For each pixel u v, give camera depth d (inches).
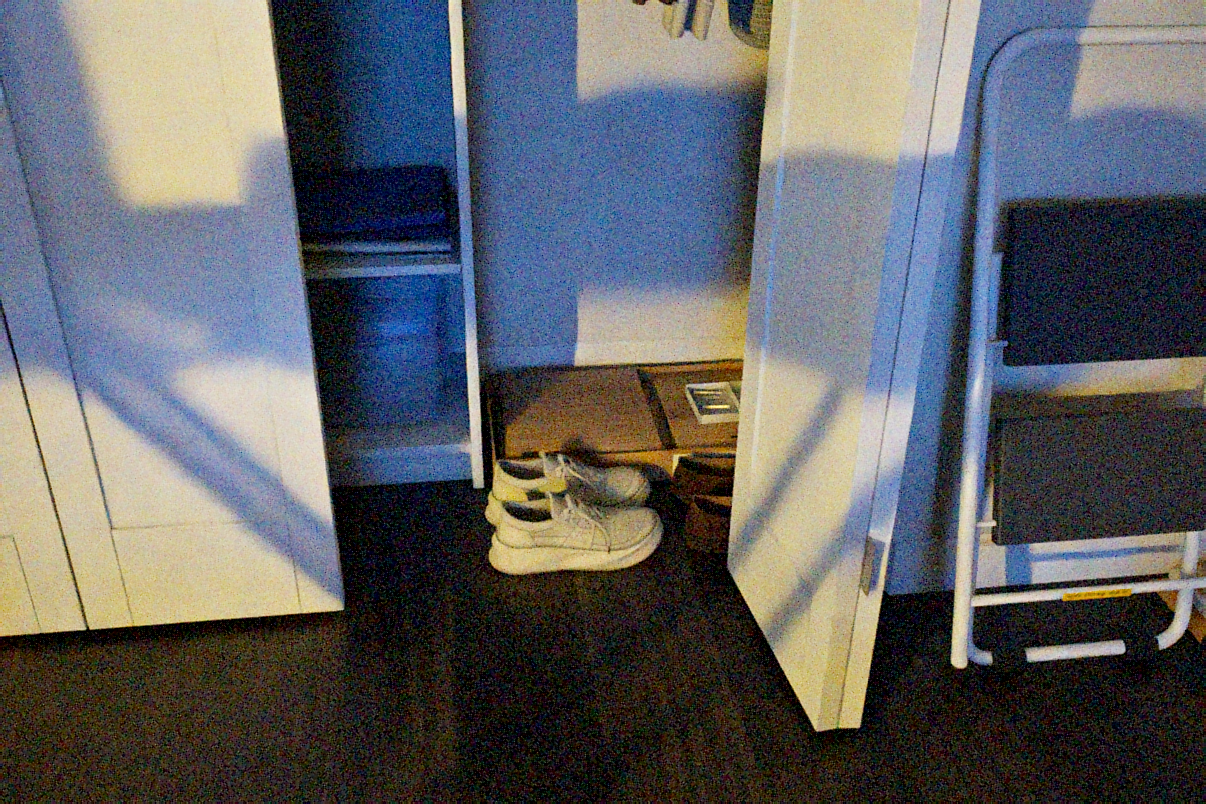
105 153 52.90
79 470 60.37
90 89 51.44
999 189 58.26
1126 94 56.68
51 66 50.75
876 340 48.36
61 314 56.37
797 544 59.97
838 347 52.35
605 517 71.90
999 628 67.61
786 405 59.39
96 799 55.63
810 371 55.83
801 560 59.65
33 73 50.79
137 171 53.50
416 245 71.99
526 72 80.13
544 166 83.62
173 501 62.39
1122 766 58.49
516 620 67.55
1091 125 57.23
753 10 65.36
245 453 61.56
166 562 63.91
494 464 78.19
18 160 52.25
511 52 79.32
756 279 60.92
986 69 55.05
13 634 64.85
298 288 57.11
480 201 84.25
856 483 51.91
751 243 88.91
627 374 88.67
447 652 65.07
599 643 65.93
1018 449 59.11
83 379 58.19
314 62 77.84
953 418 64.85
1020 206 58.89
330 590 66.40
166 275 56.13
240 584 65.32
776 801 56.18
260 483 62.59
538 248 86.68
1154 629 67.74
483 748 58.86
